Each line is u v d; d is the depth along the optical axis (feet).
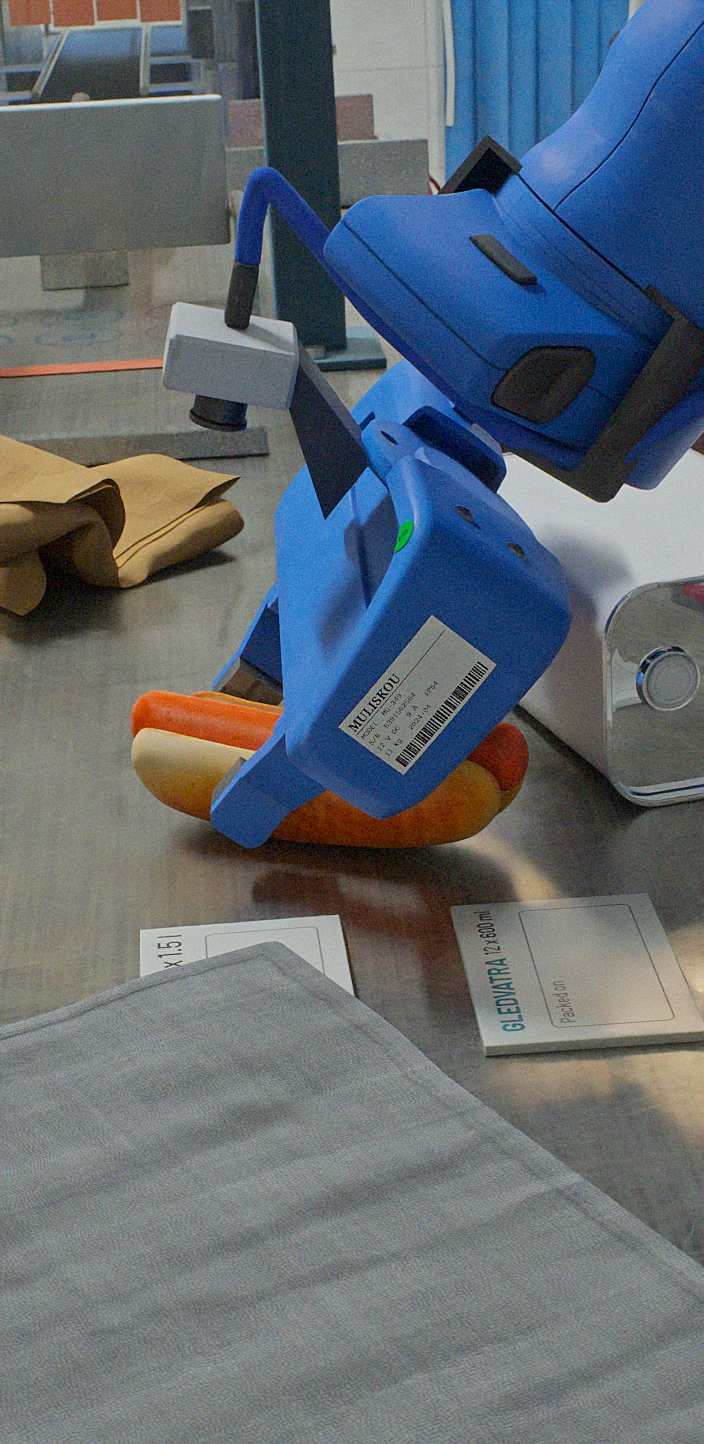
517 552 2.154
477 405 2.057
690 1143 1.838
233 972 2.120
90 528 3.197
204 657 2.989
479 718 2.095
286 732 2.151
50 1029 2.055
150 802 2.545
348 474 2.295
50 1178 1.817
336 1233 1.724
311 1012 2.041
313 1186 1.787
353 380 4.460
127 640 3.068
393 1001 2.085
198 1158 1.834
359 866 2.361
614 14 16.639
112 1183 1.805
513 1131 1.858
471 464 2.451
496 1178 1.794
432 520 2.079
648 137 2.115
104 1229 1.746
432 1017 2.053
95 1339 1.617
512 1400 1.538
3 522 3.099
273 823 2.317
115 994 2.096
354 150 6.504
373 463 2.279
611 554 2.502
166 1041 2.001
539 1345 1.595
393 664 2.068
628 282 2.124
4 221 5.228
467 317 2.023
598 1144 1.843
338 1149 1.838
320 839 2.383
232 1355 1.593
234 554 3.413
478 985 2.084
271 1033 2.006
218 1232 1.735
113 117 5.171
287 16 4.418
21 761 2.679
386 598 2.060
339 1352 1.590
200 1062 1.967
